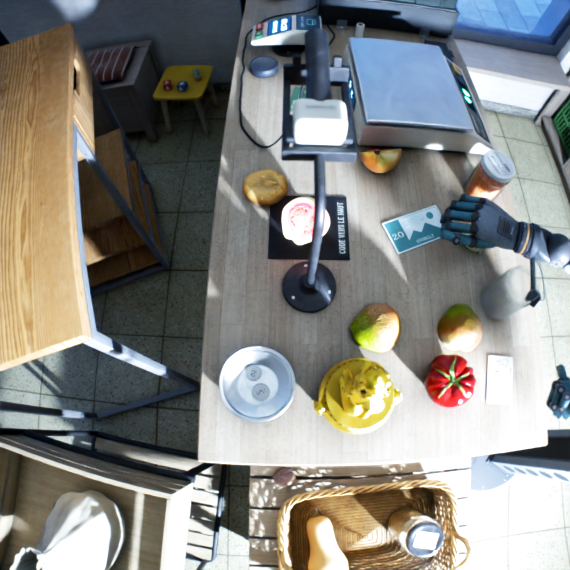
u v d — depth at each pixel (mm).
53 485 858
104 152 1357
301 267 701
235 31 1649
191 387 1439
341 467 894
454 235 618
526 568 1259
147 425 1495
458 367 586
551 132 1872
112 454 1453
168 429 1491
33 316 621
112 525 738
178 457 1355
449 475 877
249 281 706
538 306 1635
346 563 758
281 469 878
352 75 779
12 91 827
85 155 919
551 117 1914
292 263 716
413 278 705
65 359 1580
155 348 1597
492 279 703
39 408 1068
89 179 1317
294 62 479
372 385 456
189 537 1255
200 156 1905
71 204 708
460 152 801
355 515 850
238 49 918
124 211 1215
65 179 714
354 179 774
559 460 843
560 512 1326
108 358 1583
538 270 1694
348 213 749
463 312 642
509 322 676
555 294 1653
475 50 1603
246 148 802
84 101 933
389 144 778
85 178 1320
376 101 721
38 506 836
